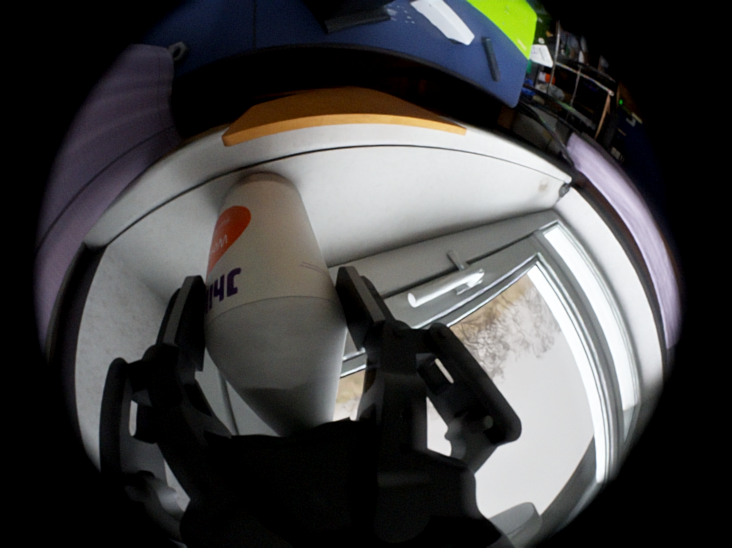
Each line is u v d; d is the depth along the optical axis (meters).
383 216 0.212
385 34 0.117
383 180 0.171
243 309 0.055
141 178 0.062
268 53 0.108
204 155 0.084
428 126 0.086
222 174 0.105
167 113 0.066
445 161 0.173
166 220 0.099
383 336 0.060
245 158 0.103
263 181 0.107
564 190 0.353
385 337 0.060
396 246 0.273
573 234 0.416
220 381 0.153
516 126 0.662
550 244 0.335
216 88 0.371
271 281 0.064
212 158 0.089
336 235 0.208
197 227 0.122
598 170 0.198
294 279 0.069
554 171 0.271
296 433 0.051
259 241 0.074
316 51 0.413
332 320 0.073
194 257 0.142
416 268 0.254
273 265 0.069
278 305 0.060
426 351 0.064
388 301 0.232
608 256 0.268
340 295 0.094
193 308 0.054
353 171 0.151
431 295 0.196
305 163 0.128
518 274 0.287
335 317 0.076
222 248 0.072
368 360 0.072
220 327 0.053
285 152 0.115
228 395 0.149
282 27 0.075
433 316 0.222
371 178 0.164
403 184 0.183
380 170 0.160
